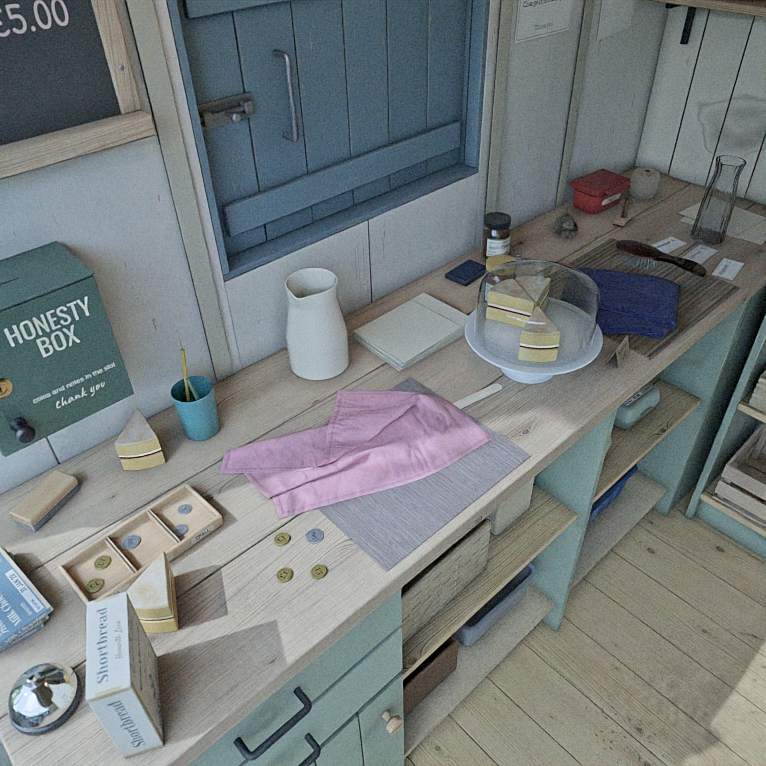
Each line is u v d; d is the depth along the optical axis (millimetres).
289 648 894
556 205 1876
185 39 1029
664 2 1661
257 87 1147
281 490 1095
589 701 1720
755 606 1914
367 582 969
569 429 1200
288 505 1080
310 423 1228
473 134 1530
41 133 899
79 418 1005
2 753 1398
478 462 1142
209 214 1144
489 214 1626
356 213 1404
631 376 1309
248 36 1095
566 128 1743
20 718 800
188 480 1129
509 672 1784
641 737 1650
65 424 994
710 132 1880
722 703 1708
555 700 1724
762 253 1660
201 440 1197
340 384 1312
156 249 1107
